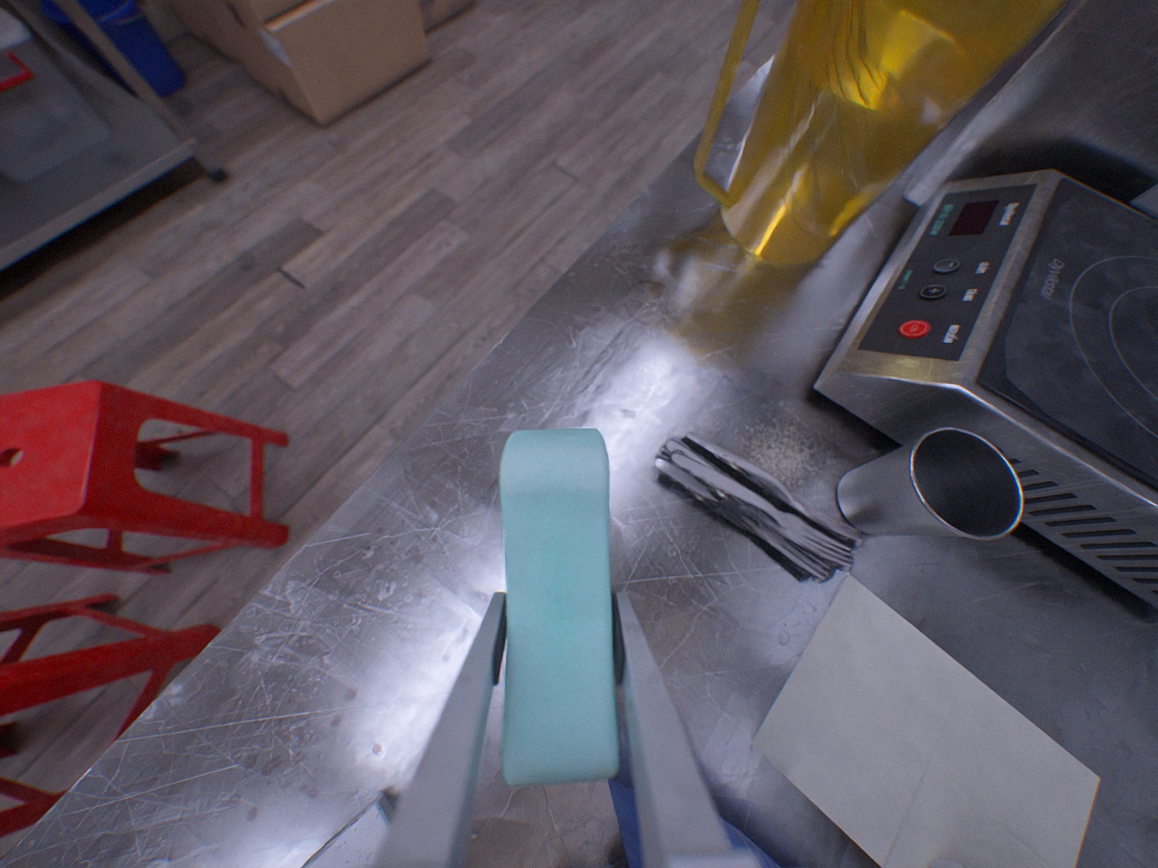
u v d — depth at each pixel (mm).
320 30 1397
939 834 299
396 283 1368
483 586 334
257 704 296
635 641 152
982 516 307
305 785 282
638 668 141
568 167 1615
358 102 1630
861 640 341
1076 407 309
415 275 1385
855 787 305
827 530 348
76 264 1304
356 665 308
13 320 1223
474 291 1380
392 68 1660
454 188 1533
